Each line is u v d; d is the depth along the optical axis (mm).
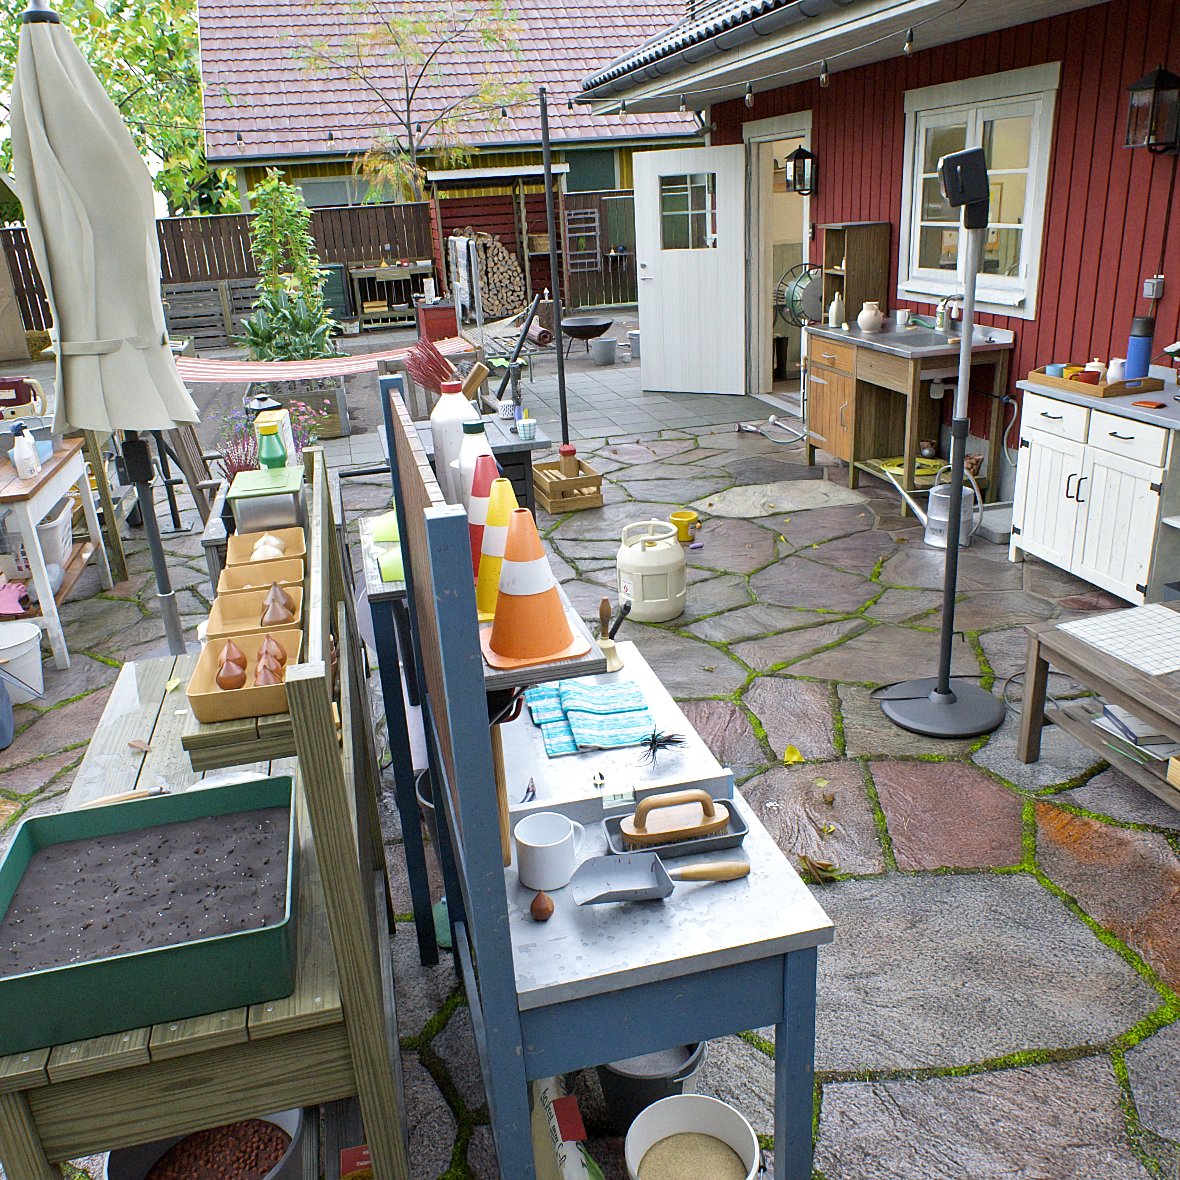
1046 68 4999
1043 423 4611
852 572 5001
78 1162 2121
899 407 6206
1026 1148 2025
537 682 1284
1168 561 4112
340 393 8493
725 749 3513
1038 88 5073
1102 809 3064
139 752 1971
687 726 2024
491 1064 1410
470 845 1285
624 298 16785
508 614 1295
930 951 2547
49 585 4360
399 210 15560
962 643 4182
